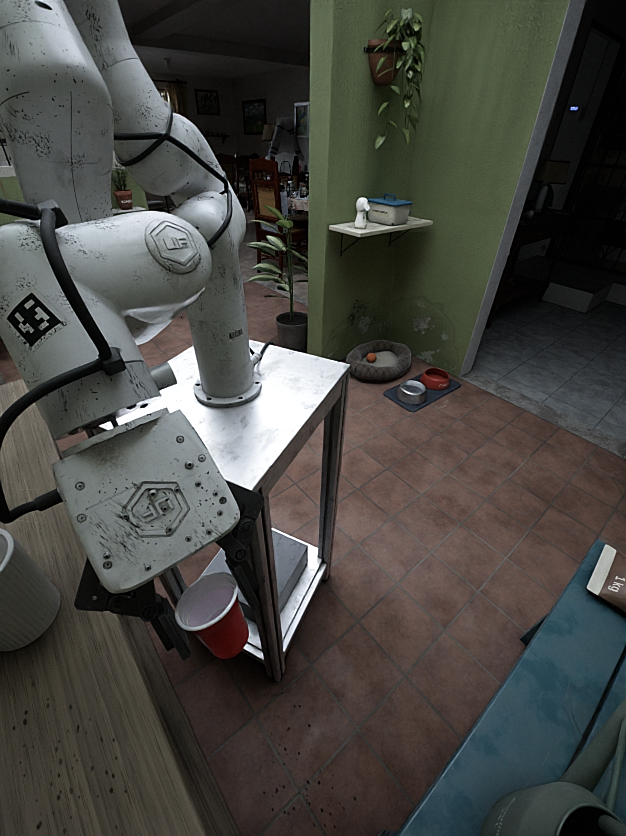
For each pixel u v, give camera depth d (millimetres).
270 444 558
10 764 272
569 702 642
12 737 285
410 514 1504
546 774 564
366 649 1102
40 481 507
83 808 255
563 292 3379
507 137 1636
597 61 3244
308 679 1037
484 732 609
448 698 1001
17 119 245
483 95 1641
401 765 887
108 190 329
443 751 909
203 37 4202
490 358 2575
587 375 2412
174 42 4058
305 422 603
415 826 519
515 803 471
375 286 2372
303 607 1068
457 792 549
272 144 5820
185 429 255
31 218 283
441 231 2069
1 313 210
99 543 226
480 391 2237
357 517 1490
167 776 271
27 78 231
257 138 7384
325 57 1493
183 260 260
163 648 1094
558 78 1480
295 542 1116
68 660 332
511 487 1624
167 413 259
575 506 1541
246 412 621
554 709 634
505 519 1487
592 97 3328
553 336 2886
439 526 1459
